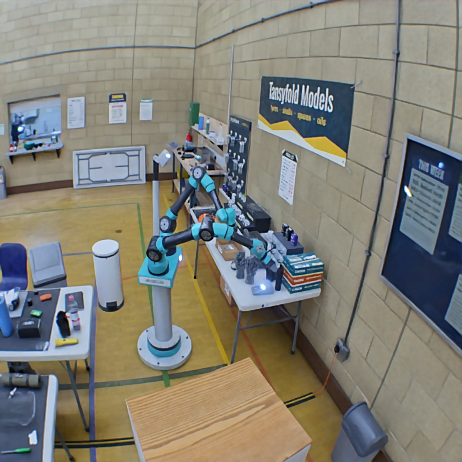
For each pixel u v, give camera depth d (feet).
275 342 10.056
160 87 21.837
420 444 4.792
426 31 4.232
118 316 10.358
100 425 6.597
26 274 8.551
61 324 5.617
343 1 6.348
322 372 8.512
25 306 6.209
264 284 7.997
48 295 6.643
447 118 4.219
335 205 7.819
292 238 8.505
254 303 7.514
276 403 4.843
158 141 23.295
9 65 16.557
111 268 10.148
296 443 4.159
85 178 21.642
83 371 7.982
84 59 18.937
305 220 9.288
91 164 21.701
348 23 6.362
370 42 5.793
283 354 9.586
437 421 4.454
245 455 3.968
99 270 10.053
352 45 6.394
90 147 21.493
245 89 13.011
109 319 10.149
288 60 9.361
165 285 7.656
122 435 6.503
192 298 11.777
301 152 9.215
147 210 18.861
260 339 10.142
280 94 10.071
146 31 19.854
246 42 12.477
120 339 9.414
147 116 22.290
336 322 7.970
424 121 4.766
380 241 6.286
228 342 9.911
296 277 7.762
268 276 8.390
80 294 6.961
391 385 5.873
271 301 7.655
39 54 17.344
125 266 13.199
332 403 7.884
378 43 5.575
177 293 11.951
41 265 7.858
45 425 3.864
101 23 18.387
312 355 9.043
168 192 22.022
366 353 6.766
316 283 8.115
